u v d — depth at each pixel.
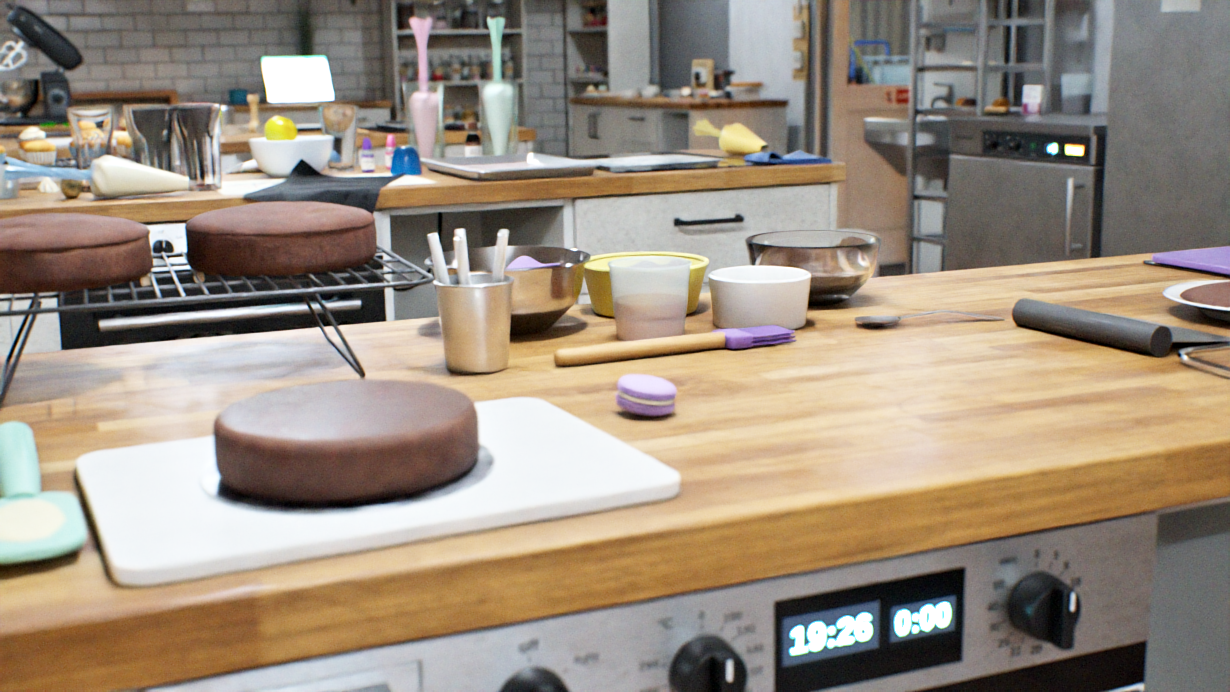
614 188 2.832
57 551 0.664
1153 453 0.823
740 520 0.723
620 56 9.039
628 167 2.999
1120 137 4.280
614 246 2.871
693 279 1.275
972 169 4.965
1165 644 1.382
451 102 9.564
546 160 3.107
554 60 9.798
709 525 0.717
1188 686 1.358
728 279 1.196
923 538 0.770
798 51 7.390
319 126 4.971
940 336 1.167
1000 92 5.827
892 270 7.517
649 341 1.107
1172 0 4.037
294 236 1.035
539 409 0.911
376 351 1.154
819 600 0.767
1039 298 1.336
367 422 0.747
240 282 1.033
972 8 5.747
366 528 0.684
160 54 8.815
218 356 1.147
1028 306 1.185
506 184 2.744
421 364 1.101
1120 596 0.852
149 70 8.807
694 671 0.722
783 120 7.536
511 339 1.192
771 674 0.765
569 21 9.657
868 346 1.134
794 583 0.760
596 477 0.760
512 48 9.597
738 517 0.723
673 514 0.727
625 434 0.883
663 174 2.868
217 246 1.040
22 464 0.779
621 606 0.722
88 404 0.992
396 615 0.660
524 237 3.081
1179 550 1.353
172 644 0.623
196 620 0.625
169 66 8.848
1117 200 4.316
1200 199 4.009
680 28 8.835
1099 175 4.417
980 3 5.116
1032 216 4.690
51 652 0.603
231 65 8.988
